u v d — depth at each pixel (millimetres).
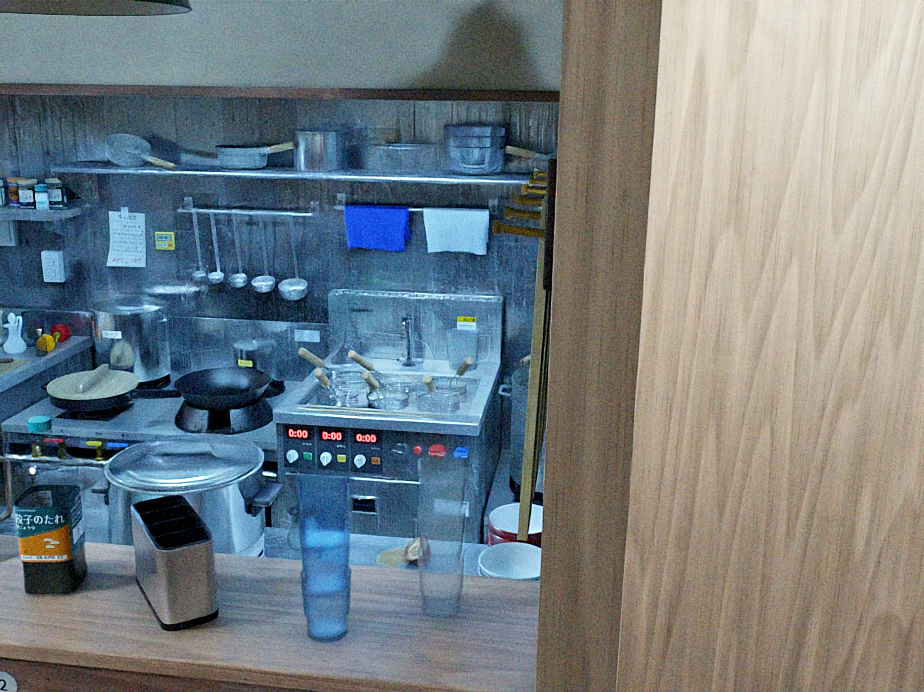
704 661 1435
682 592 1411
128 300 3639
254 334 3743
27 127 3689
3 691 1360
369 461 3033
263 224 3652
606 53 546
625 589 1423
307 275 3680
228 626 1365
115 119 3629
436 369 3470
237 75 1306
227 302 3759
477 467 2987
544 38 1234
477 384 3335
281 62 1292
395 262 3615
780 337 1291
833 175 1226
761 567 1382
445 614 1404
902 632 1377
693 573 1400
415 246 3587
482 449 3070
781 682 1426
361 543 2151
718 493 1362
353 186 3562
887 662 1392
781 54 1198
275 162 3581
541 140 3417
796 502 1349
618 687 1469
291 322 3710
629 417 601
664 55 1218
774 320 1286
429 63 1264
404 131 3480
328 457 3030
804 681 1420
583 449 611
